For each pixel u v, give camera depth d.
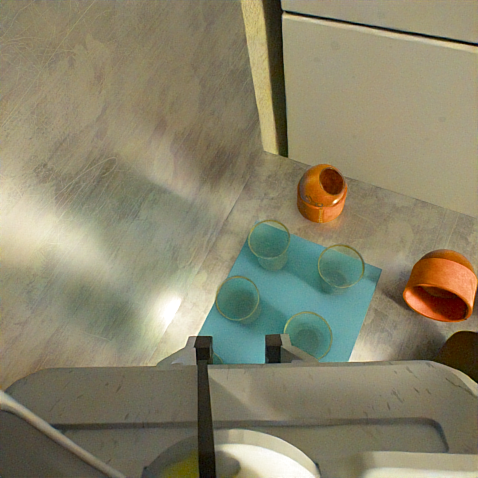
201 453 0.088
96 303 0.345
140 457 0.106
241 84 0.453
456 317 0.440
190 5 0.308
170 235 0.431
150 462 0.102
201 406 0.111
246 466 0.091
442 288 0.408
